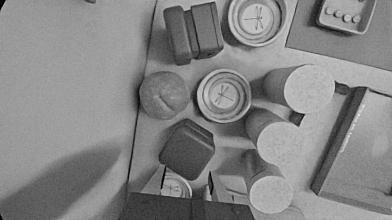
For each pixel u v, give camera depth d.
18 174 0.134
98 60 0.197
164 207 0.124
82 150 0.207
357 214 0.341
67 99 0.166
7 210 0.128
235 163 0.345
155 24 0.309
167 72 0.272
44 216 0.170
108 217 0.326
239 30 0.288
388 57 0.280
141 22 0.275
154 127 0.347
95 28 0.180
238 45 0.303
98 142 0.236
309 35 0.287
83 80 0.181
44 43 0.131
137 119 0.349
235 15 0.283
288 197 0.241
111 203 0.325
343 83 0.297
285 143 0.227
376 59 0.283
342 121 0.310
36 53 0.127
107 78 0.223
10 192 0.129
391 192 0.313
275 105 0.316
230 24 0.276
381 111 0.291
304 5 0.279
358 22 0.271
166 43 0.314
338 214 0.345
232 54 0.307
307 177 0.336
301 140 0.224
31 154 0.142
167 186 0.361
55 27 0.137
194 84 0.323
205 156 0.266
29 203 0.149
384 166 0.308
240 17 0.285
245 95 0.304
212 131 0.337
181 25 0.230
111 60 0.222
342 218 0.346
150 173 0.368
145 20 0.286
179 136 0.264
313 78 0.208
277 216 0.304
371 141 0.302
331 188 0.332
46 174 0.162
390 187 0.314
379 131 0.297
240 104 0.311
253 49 0.302
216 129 0.336
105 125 0.244
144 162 0.365
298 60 0.298
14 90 0.118
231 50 0.305
